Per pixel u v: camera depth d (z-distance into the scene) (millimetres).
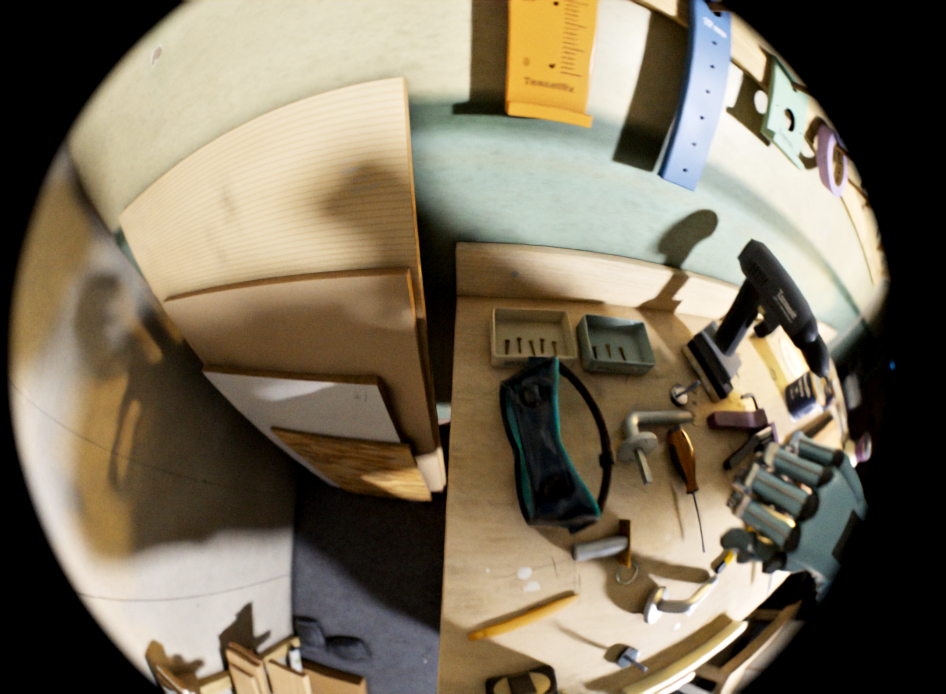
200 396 560
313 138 181
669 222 254
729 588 137
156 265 264
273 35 79
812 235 130
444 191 268
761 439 220
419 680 572
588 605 187
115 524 164
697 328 364
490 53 130
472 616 194
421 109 184
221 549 504
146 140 106
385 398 461
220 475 599
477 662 160
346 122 173
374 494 1020
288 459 1006
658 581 184
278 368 429
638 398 309
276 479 899
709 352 284
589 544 213
